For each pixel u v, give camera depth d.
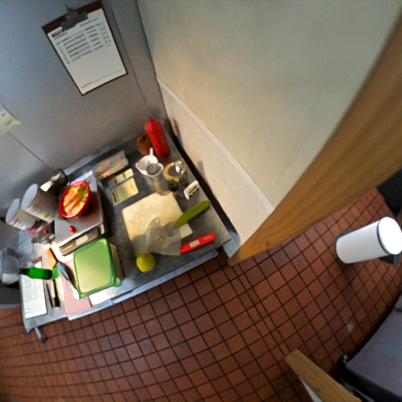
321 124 0.126
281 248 1.402
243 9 0.109
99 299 0.515
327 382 0.485
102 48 0.391
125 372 0.954
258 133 0.229
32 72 0.310
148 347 1.079
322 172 0.141
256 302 1.213
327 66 0.087
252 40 0.133
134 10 0.333
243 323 1.142
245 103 0.217
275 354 0.982
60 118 0.520
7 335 0.954
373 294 1.050
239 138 0.289
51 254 0.591
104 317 1.199
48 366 0.876
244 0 0.099
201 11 0.158
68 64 0.367
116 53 0.433
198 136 0.515
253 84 0.179
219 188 0.586
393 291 1.001
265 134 0.215
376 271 1.145
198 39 0.213
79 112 0.555
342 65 0.076
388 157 0.072
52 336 1.059
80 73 0.420
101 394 0.813
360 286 1.119
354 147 0.097
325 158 0.130
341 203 0.133
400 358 0.383
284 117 0.166
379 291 1.046
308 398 0.715
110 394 0.825
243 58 0.163
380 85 0.055
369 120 0.075
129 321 1.188
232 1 0.110
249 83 0.184
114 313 1.220
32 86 0.347
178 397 0.848
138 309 1.240
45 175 0.673
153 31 0.354
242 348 1.043
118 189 0.738
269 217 0.302
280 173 0.228
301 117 0.144
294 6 0.071
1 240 0.700
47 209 0.638
